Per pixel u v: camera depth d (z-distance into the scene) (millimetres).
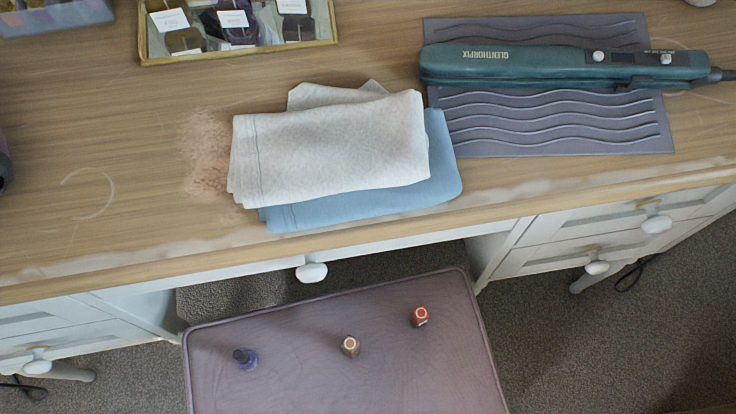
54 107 602
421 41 629
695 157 576
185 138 588
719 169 571
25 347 828
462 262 1323
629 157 577
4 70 618
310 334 808
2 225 555
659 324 1270
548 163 575
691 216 774
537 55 572
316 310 821
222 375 791
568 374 1233
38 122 596
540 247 787
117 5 649
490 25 631
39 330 731
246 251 545
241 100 604
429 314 817
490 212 559
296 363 796
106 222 556
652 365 1239
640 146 577
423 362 787
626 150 576
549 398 1216
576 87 596
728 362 1241
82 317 708
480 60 570
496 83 590
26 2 613
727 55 619
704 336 1261
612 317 1276
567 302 1289
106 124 594
